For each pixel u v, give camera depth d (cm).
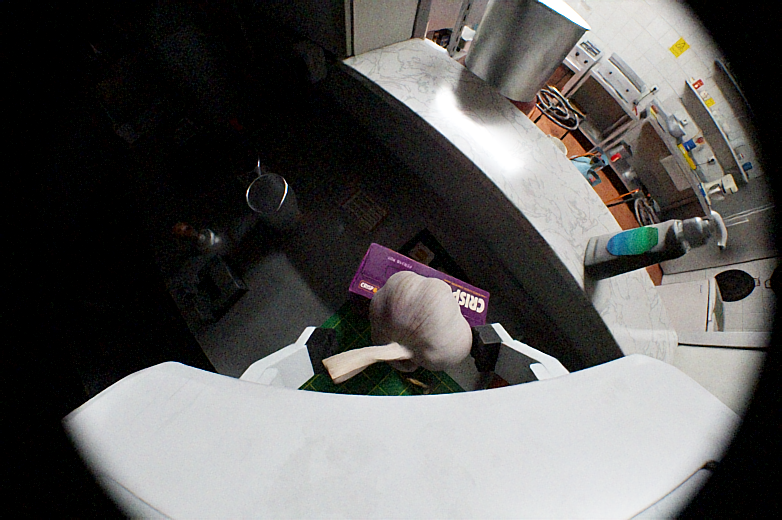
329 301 39.9
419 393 38.1
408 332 8.5
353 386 36.6
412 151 38.1
